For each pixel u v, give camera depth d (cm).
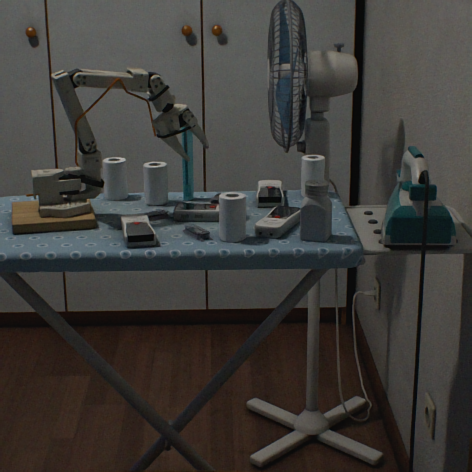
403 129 251.2
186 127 174.7
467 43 186.1
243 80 316.6
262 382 304.5
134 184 326.9
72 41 311.5
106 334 340.5
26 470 257.1
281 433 274.4
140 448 267.3
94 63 313.8
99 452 265.5
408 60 243.4
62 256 156.5
